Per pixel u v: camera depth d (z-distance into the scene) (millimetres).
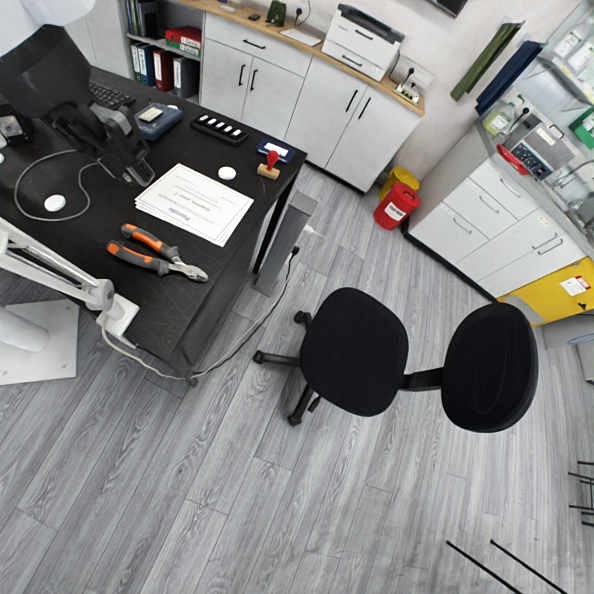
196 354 958
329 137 1540
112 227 412
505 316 529
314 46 1135
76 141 196
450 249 1655
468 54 1068
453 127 1443
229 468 906
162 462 838
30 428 719
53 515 634
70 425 777
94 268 373
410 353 1410
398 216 1650
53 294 941
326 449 1051
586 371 2103
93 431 799
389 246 1731
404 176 1737
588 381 2118
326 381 706
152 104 552
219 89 1475
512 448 1368
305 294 1352
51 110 140
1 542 543
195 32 1320
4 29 91
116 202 435
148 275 401
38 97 128
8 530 565
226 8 1061
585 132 1007
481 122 1278
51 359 833
